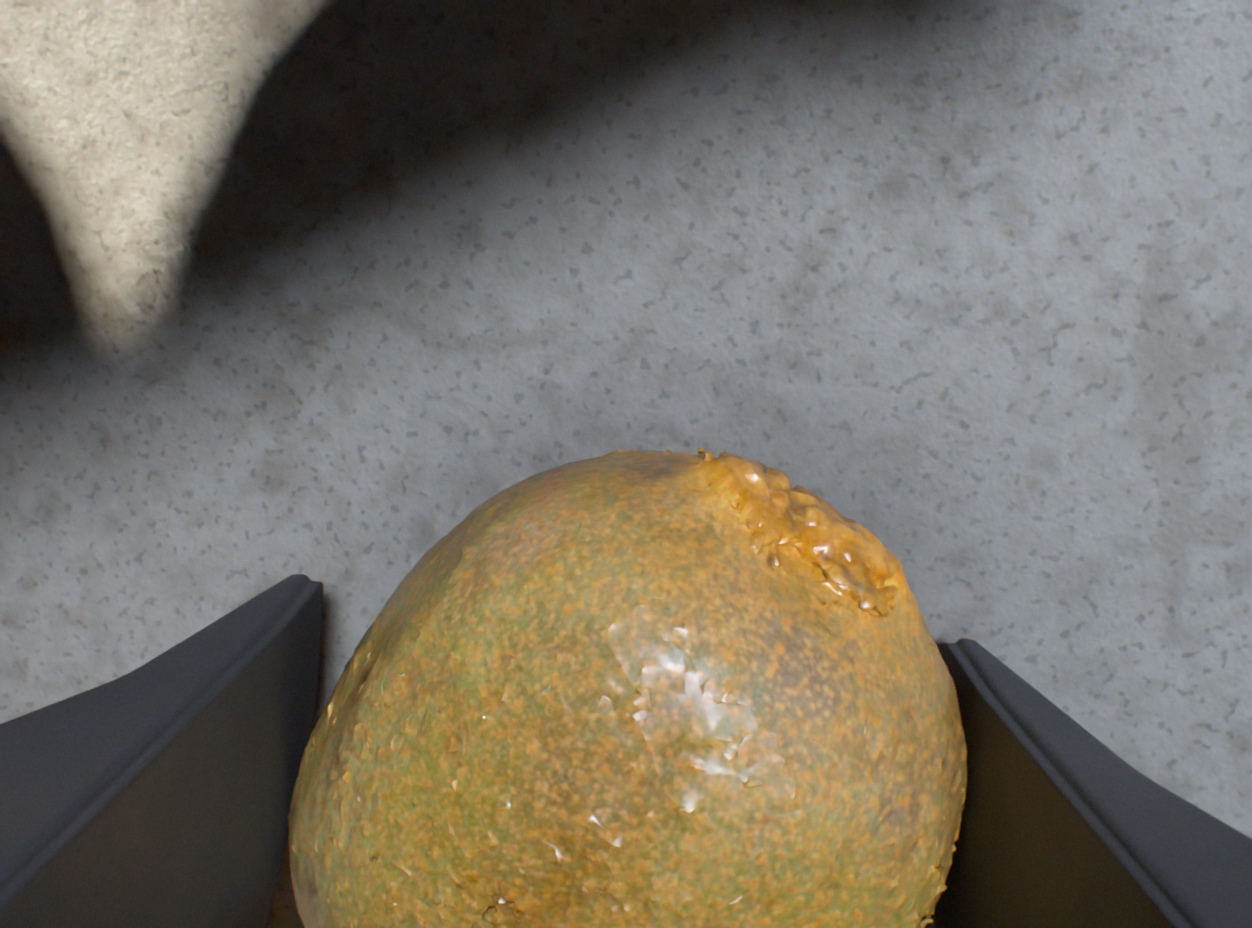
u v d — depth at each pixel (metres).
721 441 0.129
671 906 0.093
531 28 0.123
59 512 0.147
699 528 0.099
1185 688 0.125
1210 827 0.087
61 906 0.072
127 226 0.137
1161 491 0.121
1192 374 0.118
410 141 0.128
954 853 0.111
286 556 0.142
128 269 0.138
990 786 0.104
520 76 0.124
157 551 0.146
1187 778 0.127
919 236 0.120
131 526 0.146
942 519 0.126
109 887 0.079
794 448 0.127
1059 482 0.123
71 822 0.075
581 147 0.124
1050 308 0.119
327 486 0.139
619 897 0.094
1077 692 0.127
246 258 0.135
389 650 0.104
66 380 0.143
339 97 0.128
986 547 0.126
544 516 0.101
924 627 0.104
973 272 0.120
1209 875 0.080
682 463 0.105
